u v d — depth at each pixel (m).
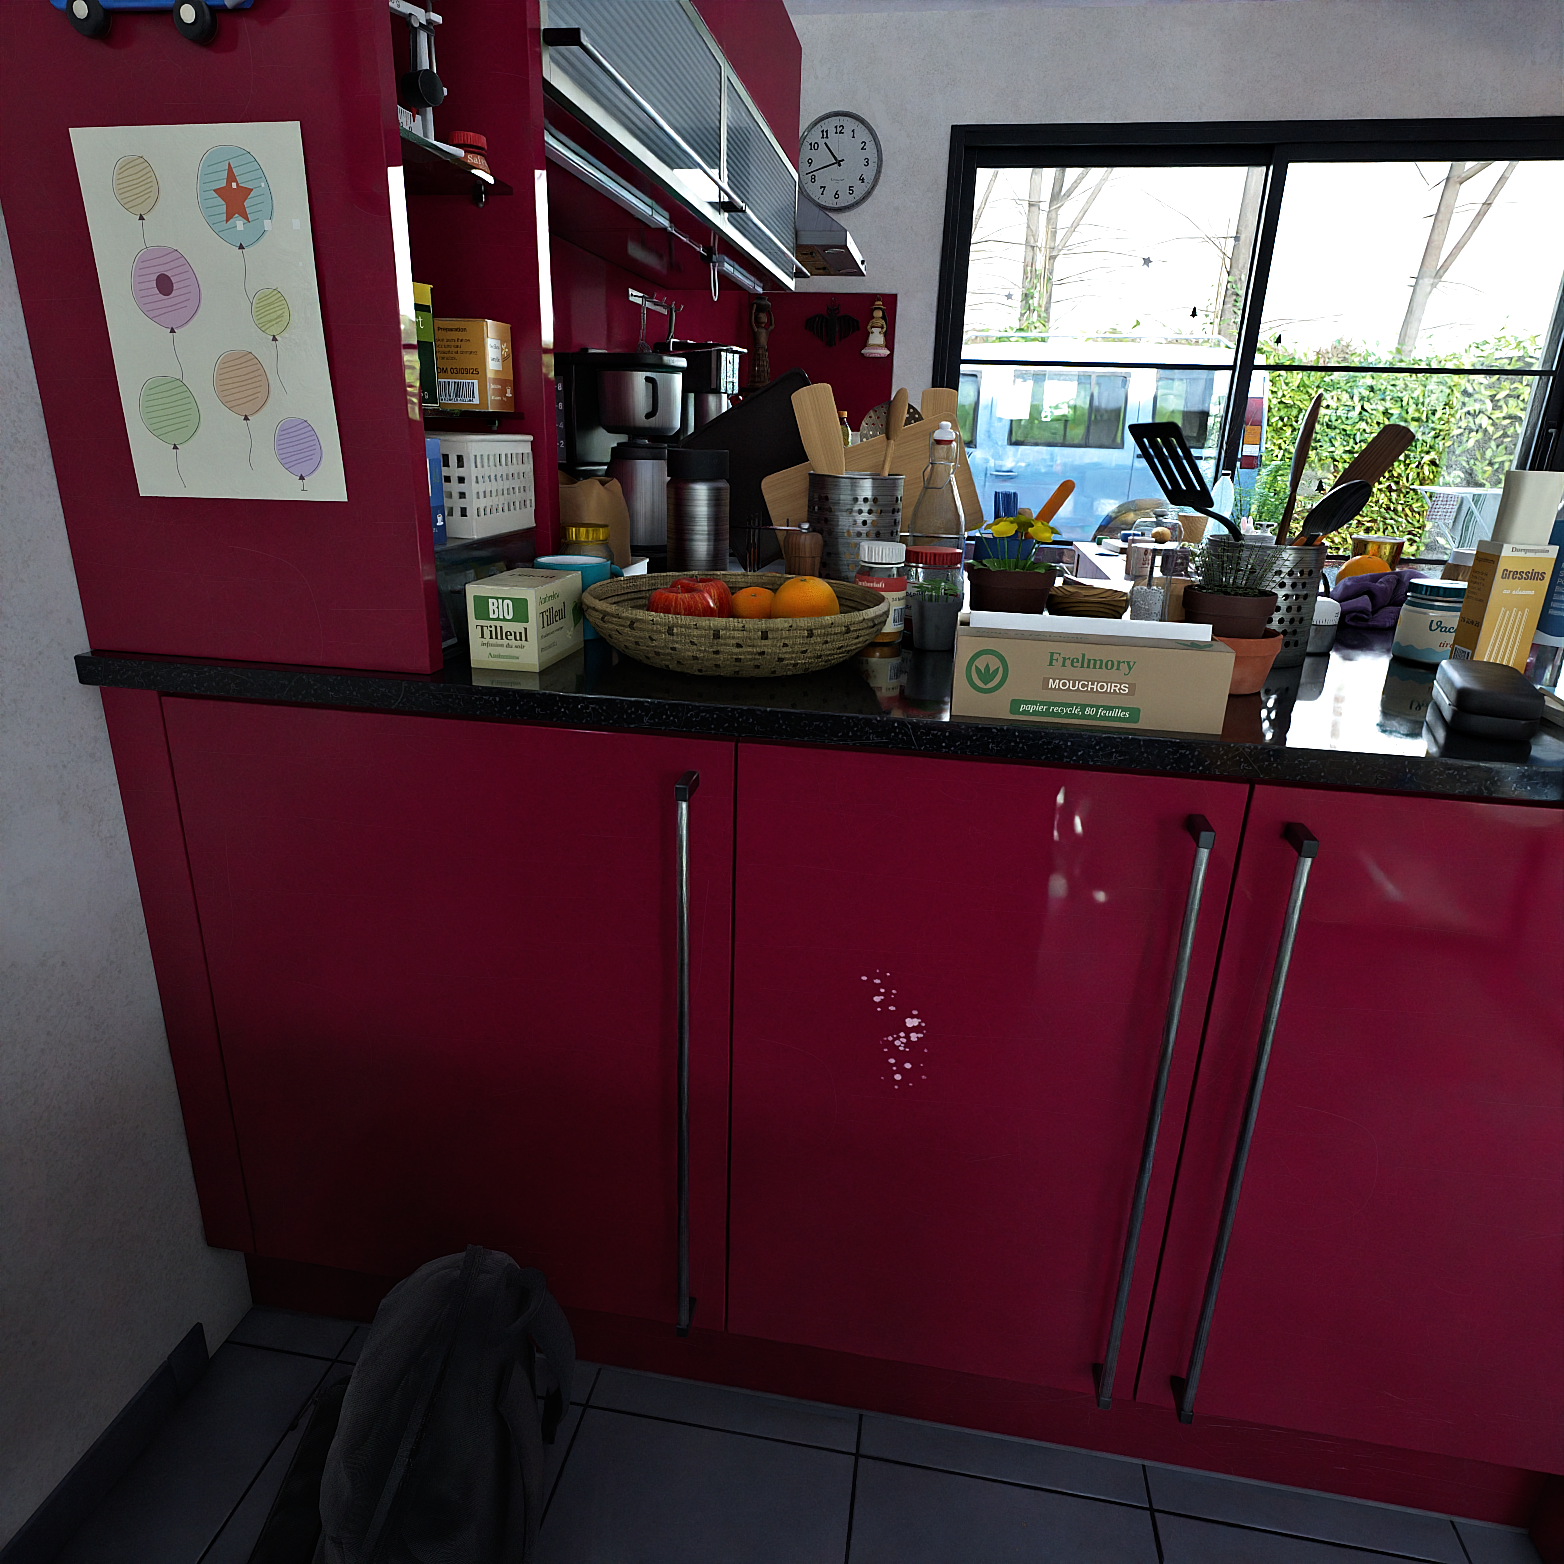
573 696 0.907
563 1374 1.013
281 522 0.927
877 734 0.872
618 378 1.587
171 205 0.850
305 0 0.786
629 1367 1.271
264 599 0.955
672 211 1.752
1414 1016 0.900
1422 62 3.272
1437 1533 1.123
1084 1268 1.044
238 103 0.818
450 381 1.099
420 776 0.988
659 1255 1.133
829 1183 1.063
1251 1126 0.914
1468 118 3.289
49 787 0.974
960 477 1.445
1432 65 3.271
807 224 2.715
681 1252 1.071
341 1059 1.118
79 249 0.877
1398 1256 0.979
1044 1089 0.985
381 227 0.830
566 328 2.114
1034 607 1.156
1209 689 0.838
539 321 1.132
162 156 0.838
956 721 0.859
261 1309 1.349
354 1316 1.323
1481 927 0.865
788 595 1.073
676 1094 1.059
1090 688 0.853
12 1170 0.970
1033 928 0.933
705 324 3.228
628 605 1.123
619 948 1.013
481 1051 1.083
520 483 1.150
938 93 3.515
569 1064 1.069
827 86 3.563
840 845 0.938
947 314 3.719
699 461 1.320
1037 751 0.854
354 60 0.794
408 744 0.979
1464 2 3.208
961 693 0.873
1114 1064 0.963
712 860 0.965
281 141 0.820
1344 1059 0.923
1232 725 0.876
